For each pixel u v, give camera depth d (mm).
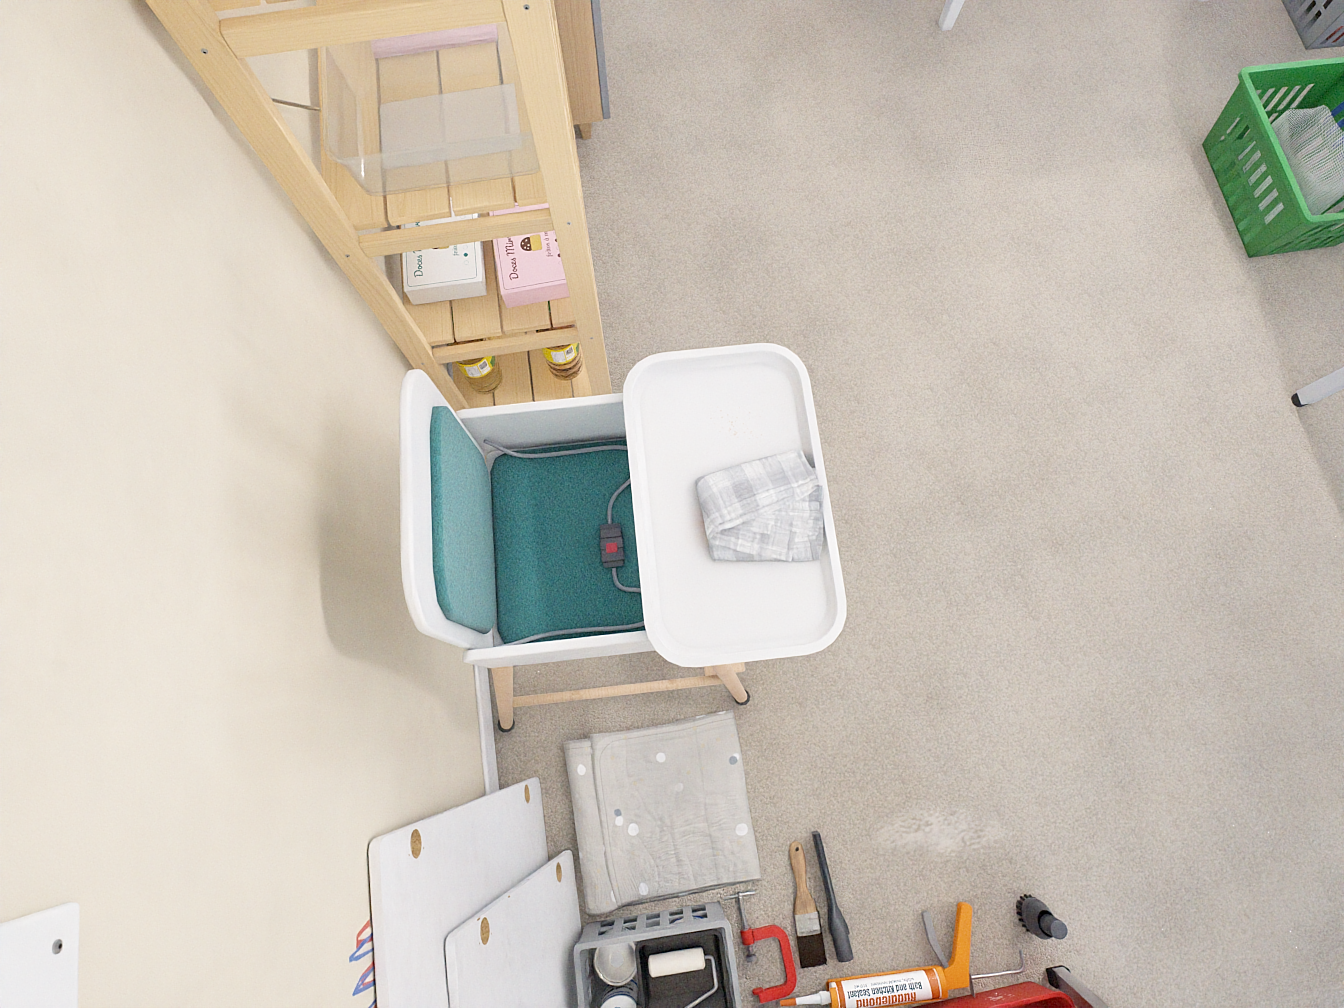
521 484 1179
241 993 605
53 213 522
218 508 682
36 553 466
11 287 475
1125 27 2099
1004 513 1728
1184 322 1858
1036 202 1945
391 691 1054
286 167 859
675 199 1941
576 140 1987
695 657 957
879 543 1708
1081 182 1963
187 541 627
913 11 2108
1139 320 1858
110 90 607
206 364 696
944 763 1586
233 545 698
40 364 491
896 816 1558
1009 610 1670
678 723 1593
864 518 1723
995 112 2019
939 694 1622
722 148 1983
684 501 1025
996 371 1820
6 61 494
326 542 909
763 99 2025
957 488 1743
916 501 1734
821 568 1002
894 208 1938
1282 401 1804
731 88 2034
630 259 1894
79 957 450
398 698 1077
